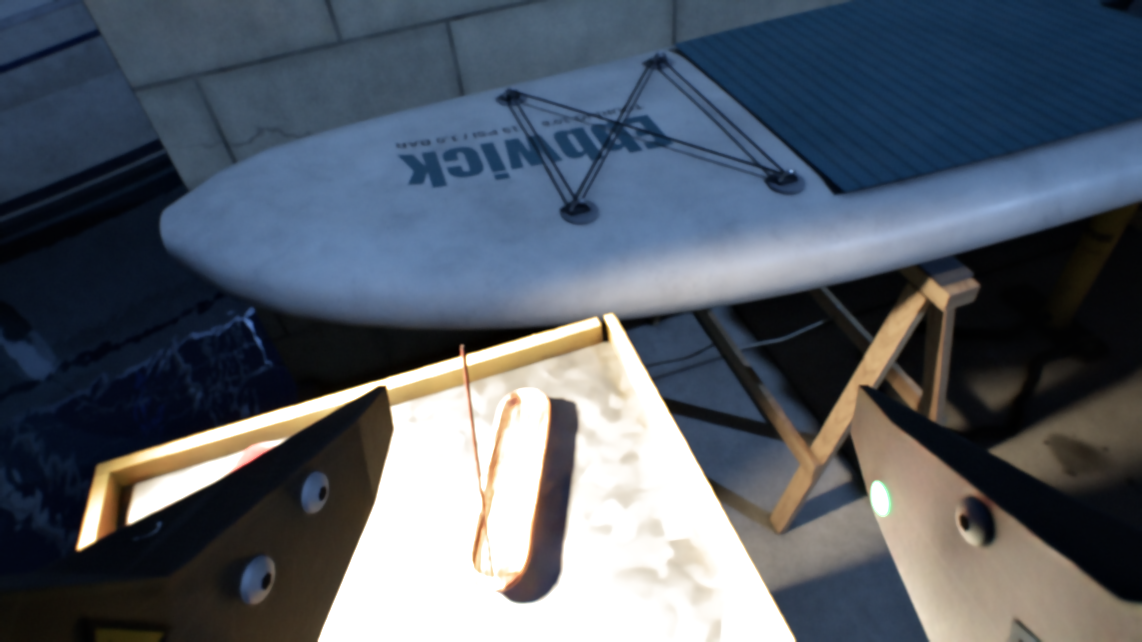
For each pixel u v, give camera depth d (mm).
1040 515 79
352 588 584
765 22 1474
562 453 664
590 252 960
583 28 1531
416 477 660
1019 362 1819
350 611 570
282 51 1369
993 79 1204
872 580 1443
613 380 724
